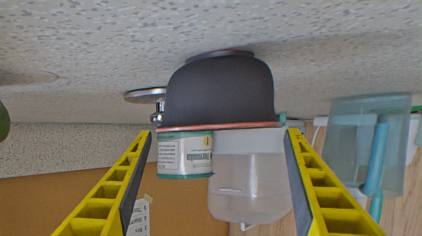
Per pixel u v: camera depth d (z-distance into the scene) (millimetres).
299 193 123
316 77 267
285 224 1217
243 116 168
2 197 663
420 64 231
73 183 781
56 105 388
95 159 790
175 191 1073
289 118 914
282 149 845
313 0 113
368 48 181
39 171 689
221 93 167
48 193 737
